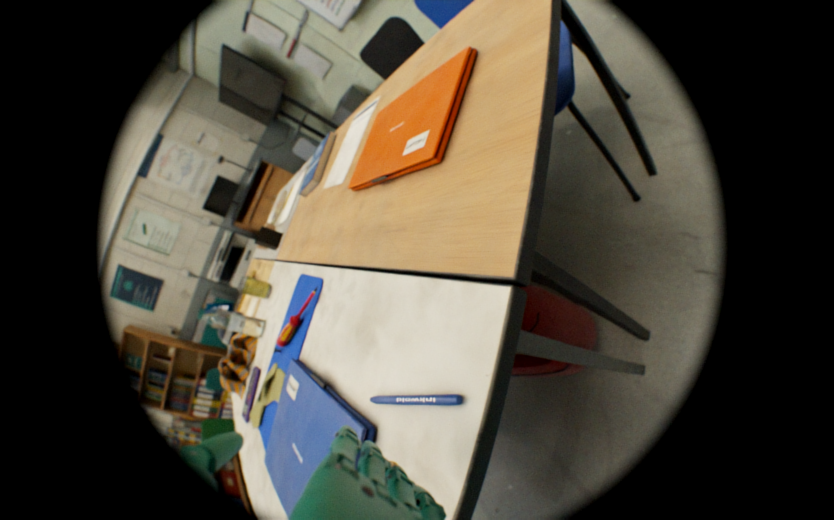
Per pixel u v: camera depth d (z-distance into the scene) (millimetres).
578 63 1165
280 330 731
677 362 578
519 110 297
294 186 1567
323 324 515
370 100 879
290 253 992
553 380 817
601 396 695
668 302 647
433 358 268
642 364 646
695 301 592
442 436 226
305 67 2708
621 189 851
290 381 492
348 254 541
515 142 285
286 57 2624
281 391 559
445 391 242
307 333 567
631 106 900
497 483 811
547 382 829
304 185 1097
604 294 791
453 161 366
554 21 309
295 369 492
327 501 76
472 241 284
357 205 603
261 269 1486
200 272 3260
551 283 342
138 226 2847
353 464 119
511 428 857
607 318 487
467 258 281
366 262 464
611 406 665
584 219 924
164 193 3029
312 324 561
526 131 278
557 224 1002
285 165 3921
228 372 880
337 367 414
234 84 2899
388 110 606
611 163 721
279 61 2719
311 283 652
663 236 708
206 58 2831
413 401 255
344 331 437
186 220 3179
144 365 2645
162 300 2988
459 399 222
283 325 723
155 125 2934
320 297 580
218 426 1314
